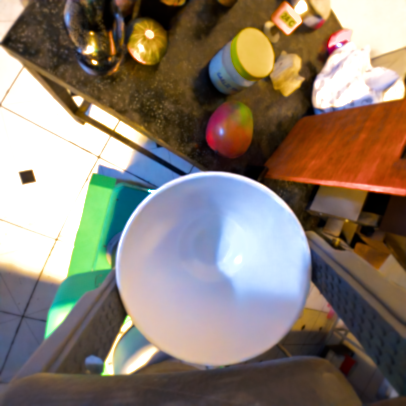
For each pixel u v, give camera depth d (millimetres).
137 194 744
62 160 806
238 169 466
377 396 1400
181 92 376
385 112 323
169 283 117
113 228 724
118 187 722
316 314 2020
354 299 56
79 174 845
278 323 86
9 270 769
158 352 255
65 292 275
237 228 137
